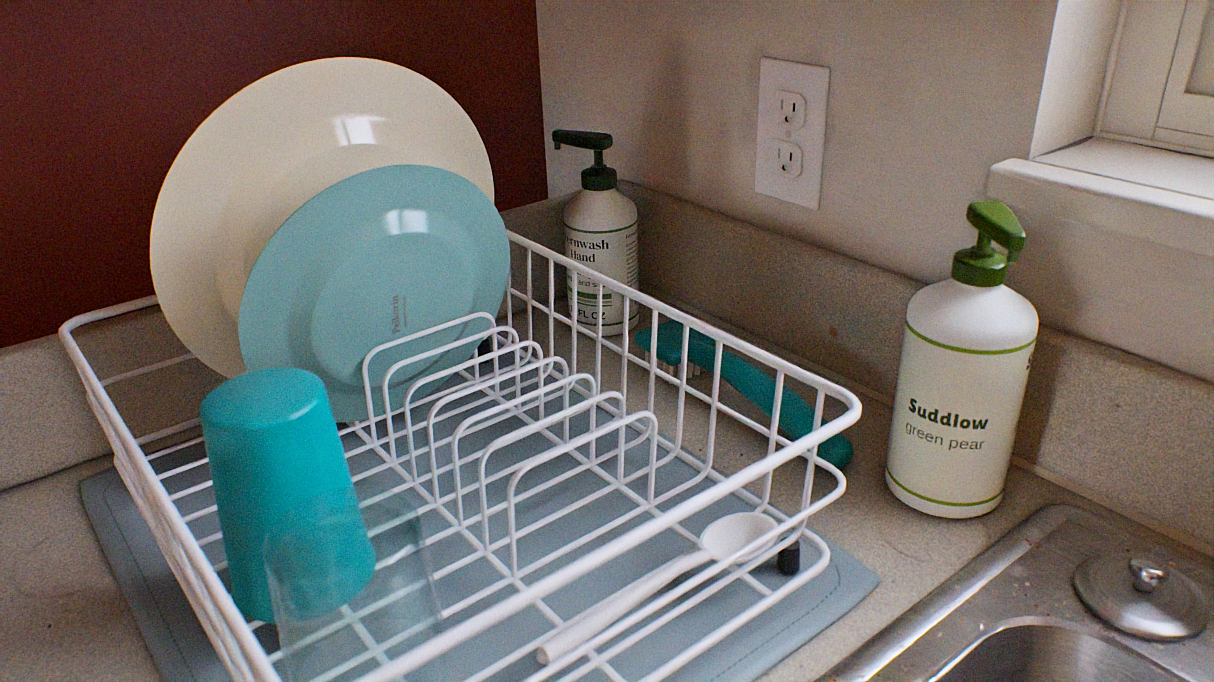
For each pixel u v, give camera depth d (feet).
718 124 2.641
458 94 3.095
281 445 1.488
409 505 2.031
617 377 2.530
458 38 3.024
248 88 1.838
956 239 2.141
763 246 2.554
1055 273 1.975
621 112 2.975
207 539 1.829
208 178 1.860
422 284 2.008
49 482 2.171
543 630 1.684
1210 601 1.696
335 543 1.609
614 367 2.581
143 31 2.448
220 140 1.843
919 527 1.923
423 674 1.600
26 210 2.424
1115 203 1.733
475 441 2.250
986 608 1.699
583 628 1.527
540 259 2.896
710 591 1.653
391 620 1.719
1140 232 1.714
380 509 2.021
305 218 1.796
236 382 1.584
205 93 2.598
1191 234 1.645
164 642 1.688
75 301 2.576
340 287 1.875
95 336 2.147
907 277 2.285
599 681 1.574
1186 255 1.755
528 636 1.672
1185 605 1.657
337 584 1.631
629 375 2.538
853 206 2.349
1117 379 1.868
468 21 3.025
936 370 1.807
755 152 2.561
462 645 1.657
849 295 2.362
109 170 2.514
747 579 1.691
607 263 2.634
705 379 2.504
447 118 2.151
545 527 1.947
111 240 2.579
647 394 2.443
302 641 1.575
